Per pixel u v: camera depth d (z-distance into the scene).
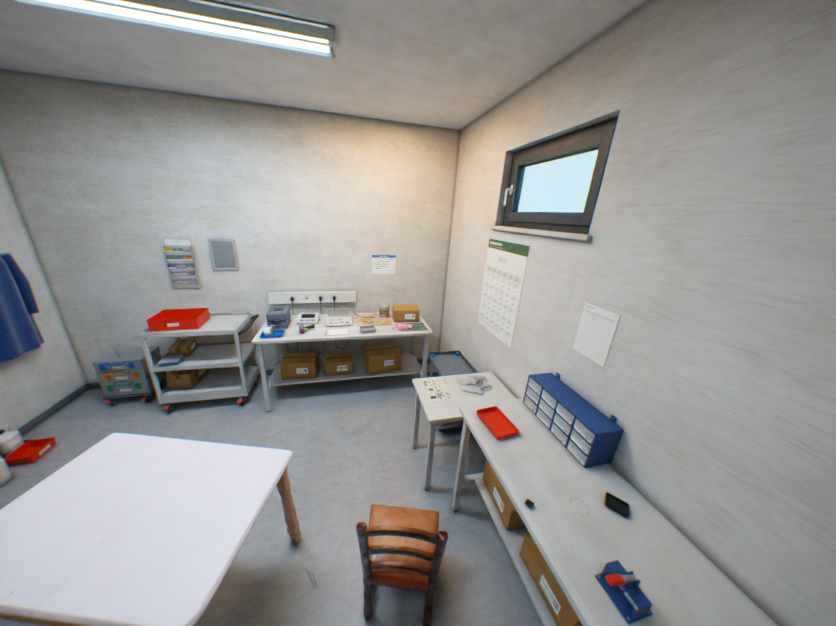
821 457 0.767
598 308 1.436
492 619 1.457
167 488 1.275
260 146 2.688
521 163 2.107
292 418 2.774
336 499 2.020
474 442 2.600
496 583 1.602
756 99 0.871
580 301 1.549
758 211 0.873
